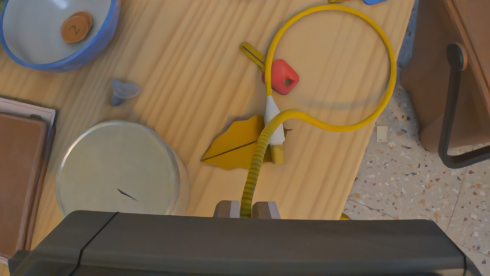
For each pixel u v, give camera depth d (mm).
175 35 330
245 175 305
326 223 100
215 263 81
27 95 332
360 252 85
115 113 322
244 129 308
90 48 285
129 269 80
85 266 80
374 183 1079
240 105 315
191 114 317
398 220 101
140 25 335
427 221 100
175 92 321
